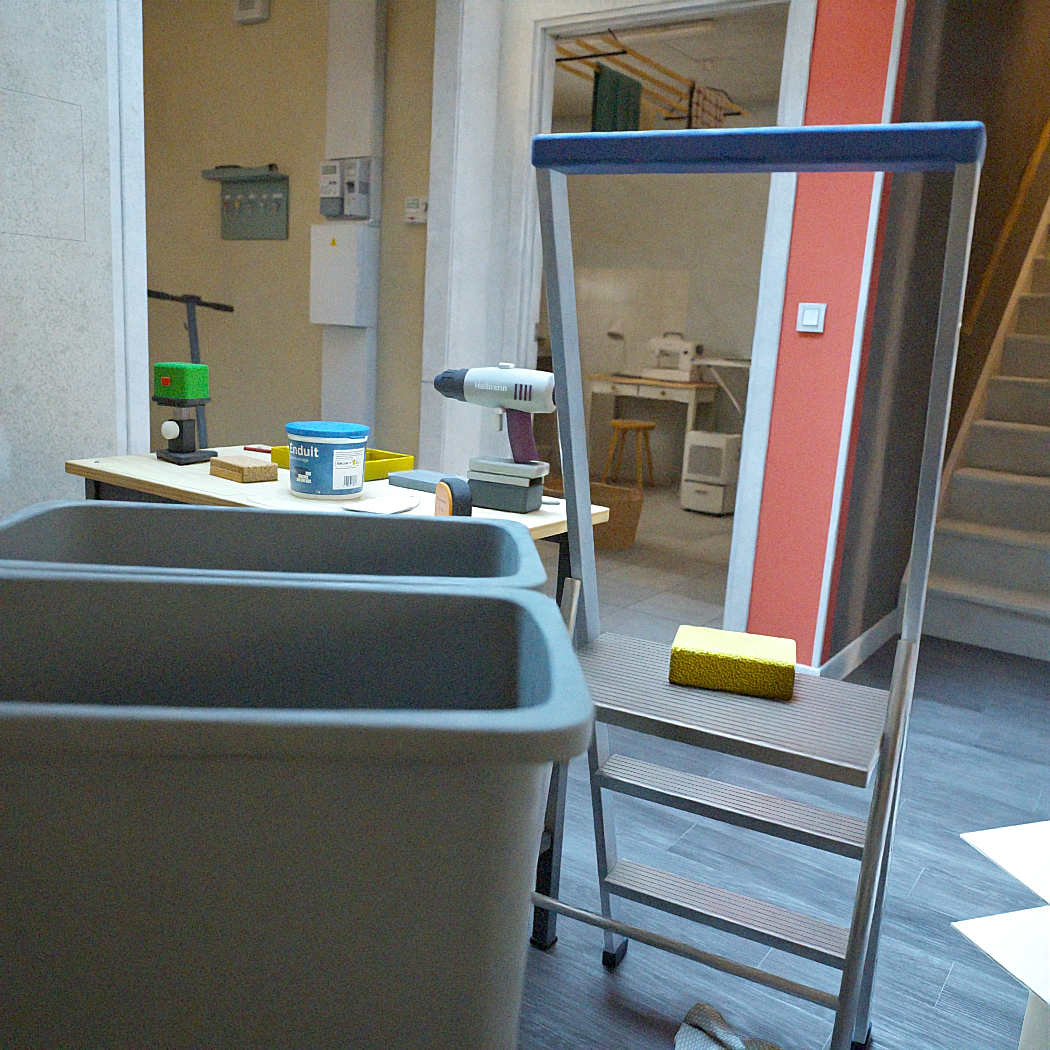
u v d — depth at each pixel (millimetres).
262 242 4117
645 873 1580
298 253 4003
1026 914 1359
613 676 1212
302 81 3857
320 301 3788
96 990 550
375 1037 576
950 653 3530
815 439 2878
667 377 6557
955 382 3904
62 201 2132
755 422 2965
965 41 3153
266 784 530
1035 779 2528
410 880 554
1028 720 2931
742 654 1173
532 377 1443
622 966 1686
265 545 1034
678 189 6606
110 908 539
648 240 6786
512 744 519
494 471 1487
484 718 526
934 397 962
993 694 3135
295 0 3819
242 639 764
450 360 3367
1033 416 4282
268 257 4109
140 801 525
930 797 2391
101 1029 556
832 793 2381
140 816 527
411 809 544
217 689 770
